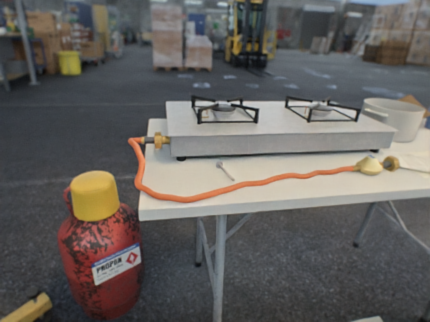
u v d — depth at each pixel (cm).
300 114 87.6
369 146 81.2
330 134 76.8
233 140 71.9
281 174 66.4
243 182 62.3
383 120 94.2
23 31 481.6
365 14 2354.0
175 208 54.7
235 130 73.2
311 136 75.9
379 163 72.6
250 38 870.2
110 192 92.1
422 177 71.4
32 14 607.7
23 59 566.1
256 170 70.8
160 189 60.4
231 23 1478.4
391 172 73.3
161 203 55.5
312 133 75.7
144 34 1728.6
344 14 2276.7
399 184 67.3
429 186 67.0
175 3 2052.2
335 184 65.9
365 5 2317.8
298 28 2299.8
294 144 75.9
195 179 65.1
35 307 98.0
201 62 768.4
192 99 90.1
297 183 65.6
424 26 1418.0
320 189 63.5
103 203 90.6
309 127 78.7
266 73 782.4
